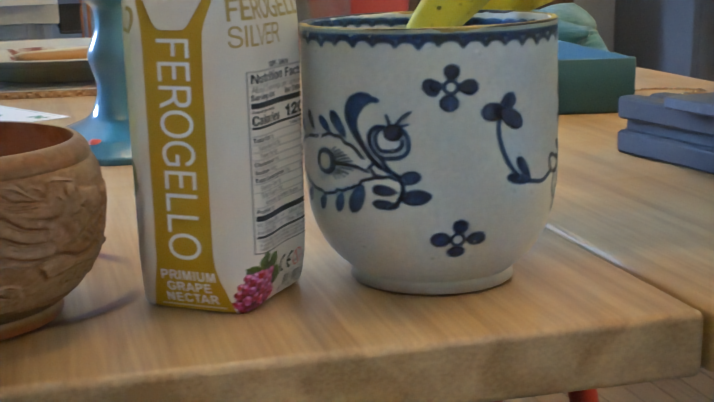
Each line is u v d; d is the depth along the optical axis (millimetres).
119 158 544
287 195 328
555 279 349
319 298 334
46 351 294
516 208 321
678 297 336
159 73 304
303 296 336
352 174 318
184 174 309
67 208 293
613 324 310
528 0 394
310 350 291
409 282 334
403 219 316
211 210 309
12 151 348
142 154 313
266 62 308
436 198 312
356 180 318
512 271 351
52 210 289
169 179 311
